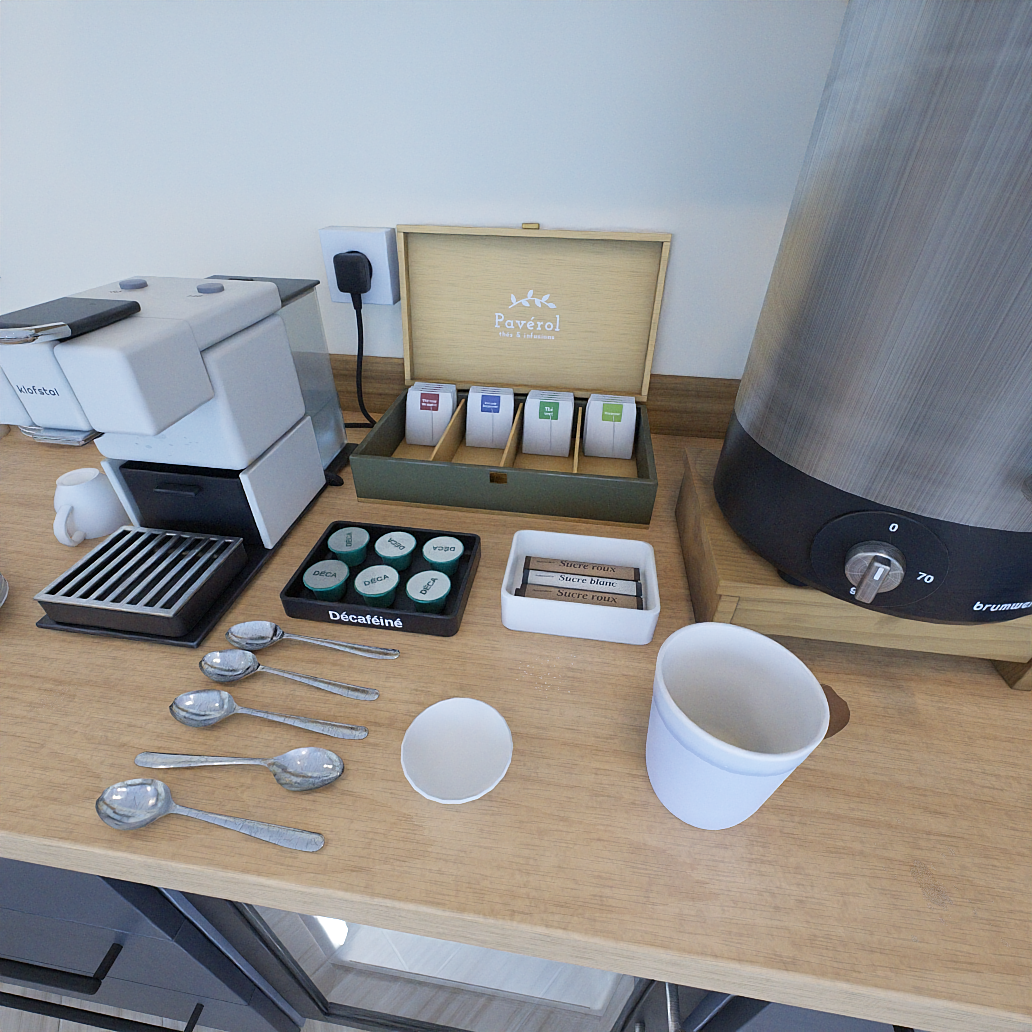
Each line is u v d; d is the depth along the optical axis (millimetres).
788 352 312
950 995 247
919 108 224
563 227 605
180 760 330
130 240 686
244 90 571
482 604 451
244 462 437
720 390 669
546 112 545
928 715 368
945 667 403
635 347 647
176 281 451
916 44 220
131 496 482
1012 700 379
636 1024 509
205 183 632
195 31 547
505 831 303
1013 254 217
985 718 367
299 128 585
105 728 352
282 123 584
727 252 596
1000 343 232
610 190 577
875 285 257
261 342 442
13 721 355
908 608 315
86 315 332
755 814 312
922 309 244
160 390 341
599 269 615
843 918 271
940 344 245
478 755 335
